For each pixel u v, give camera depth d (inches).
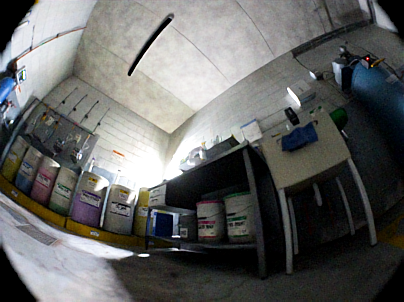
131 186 89.27
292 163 25.02
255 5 43.05
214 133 89.37
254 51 73.90
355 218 17.40
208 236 36.02
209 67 87.10
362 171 20.88
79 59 55.92
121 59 71.28
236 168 44.87
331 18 27.70
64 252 9.88
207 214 40.39
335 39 35.64
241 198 34.84
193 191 65.95
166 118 129.47
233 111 85.14
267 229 39.71
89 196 45.72
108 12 34.61
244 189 55.41
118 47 62.02
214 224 38.20
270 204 43.91
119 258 24.44
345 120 24.55
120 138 97.12
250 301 9.01
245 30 60.75
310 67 50.50
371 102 14.76
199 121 112.33
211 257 43.00
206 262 35.24
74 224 31.18
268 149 30.80
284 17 45.58
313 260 15.28
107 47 58.70
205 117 108.08
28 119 25.70
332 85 37.92
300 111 49.29
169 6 44.69
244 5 44.44
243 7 45.88
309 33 49.40
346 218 20.20
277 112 59.19
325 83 41.34
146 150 115.21
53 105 47.47
